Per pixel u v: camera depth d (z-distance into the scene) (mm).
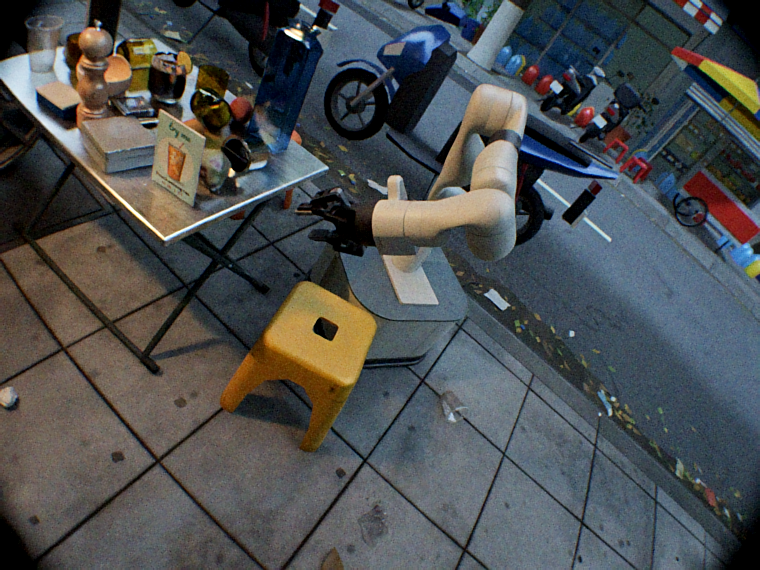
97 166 684
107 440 875
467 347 1682
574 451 1568
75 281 1082
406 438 1263
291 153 1004
